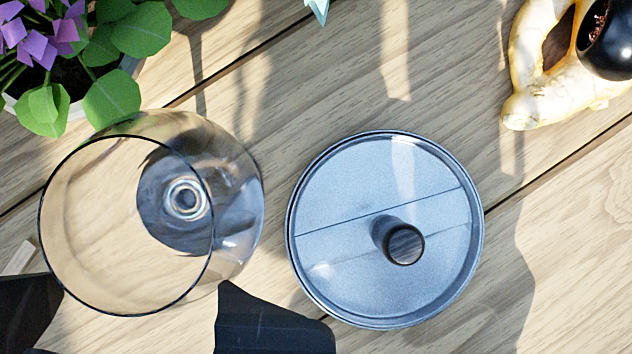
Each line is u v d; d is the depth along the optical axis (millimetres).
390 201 431
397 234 351
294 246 424
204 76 435
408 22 438
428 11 439
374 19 437
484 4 441
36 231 428
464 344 444
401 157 431
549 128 445
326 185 429
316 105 436
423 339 443
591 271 448
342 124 437
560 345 448
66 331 431
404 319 425
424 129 440
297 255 426
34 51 239
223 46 433
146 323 433
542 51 443
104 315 432
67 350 431
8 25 233
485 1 441
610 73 375
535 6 419
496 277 445
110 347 432
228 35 433
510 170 444
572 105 416
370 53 438
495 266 444
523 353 447
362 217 428
